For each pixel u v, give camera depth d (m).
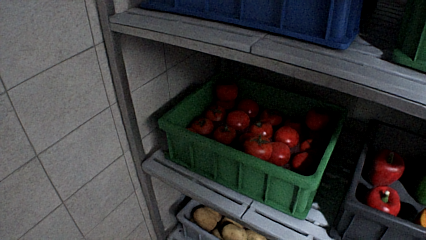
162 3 0.531
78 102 0.591
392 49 0.391
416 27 0.314
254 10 0.430
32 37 0.458
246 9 0.437
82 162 0.651
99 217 0.756
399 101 0.313
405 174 0.695
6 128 0.467
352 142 0.821
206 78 0.990
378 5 0.593
